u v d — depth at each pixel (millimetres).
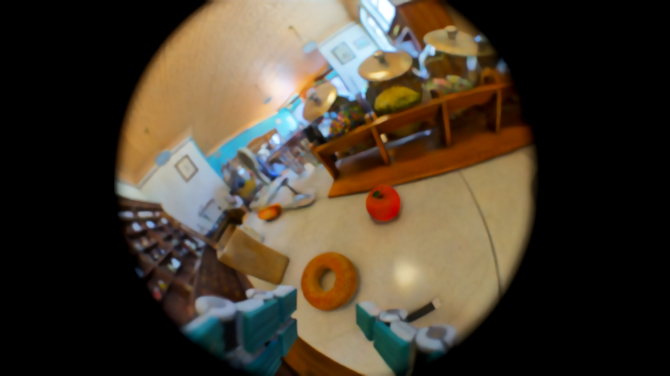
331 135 317
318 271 160
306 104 254
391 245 148
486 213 64
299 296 149
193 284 430
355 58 2767
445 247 90
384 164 281
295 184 584
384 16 791
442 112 136
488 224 54
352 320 84
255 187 601
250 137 6689
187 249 1110
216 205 2514
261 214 445
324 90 219
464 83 91
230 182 2627
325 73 6831
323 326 88
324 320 97
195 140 2583
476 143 116
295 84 5980
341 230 230
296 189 529
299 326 96
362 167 331
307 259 215
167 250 535
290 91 6683
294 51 2602
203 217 2087
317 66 5035
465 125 159
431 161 188
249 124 6595
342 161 435
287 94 6885
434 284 67
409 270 103
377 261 142
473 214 81
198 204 2051
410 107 164
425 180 184
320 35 2236
